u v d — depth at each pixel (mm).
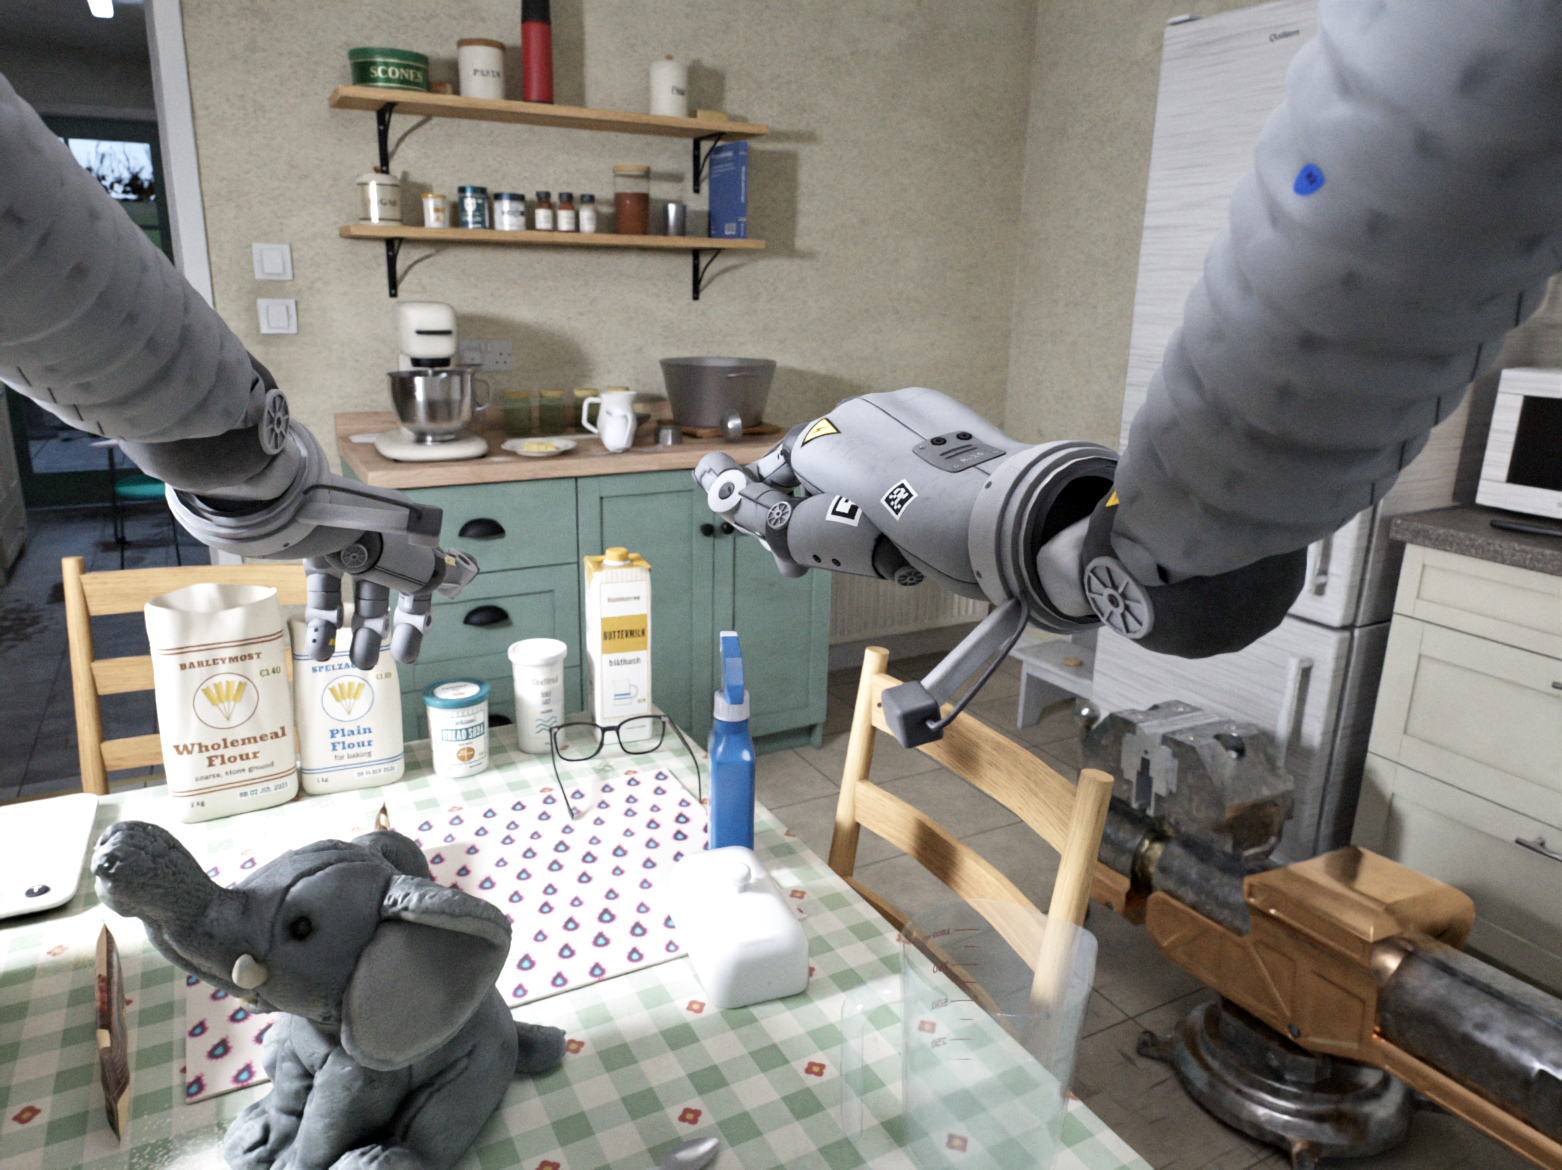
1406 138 234
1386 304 263
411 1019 616
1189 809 1817
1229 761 1799
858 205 3279
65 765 2850
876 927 929
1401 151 236
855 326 3380
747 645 2823
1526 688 1811
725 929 829
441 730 1172
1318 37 261
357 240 2641
